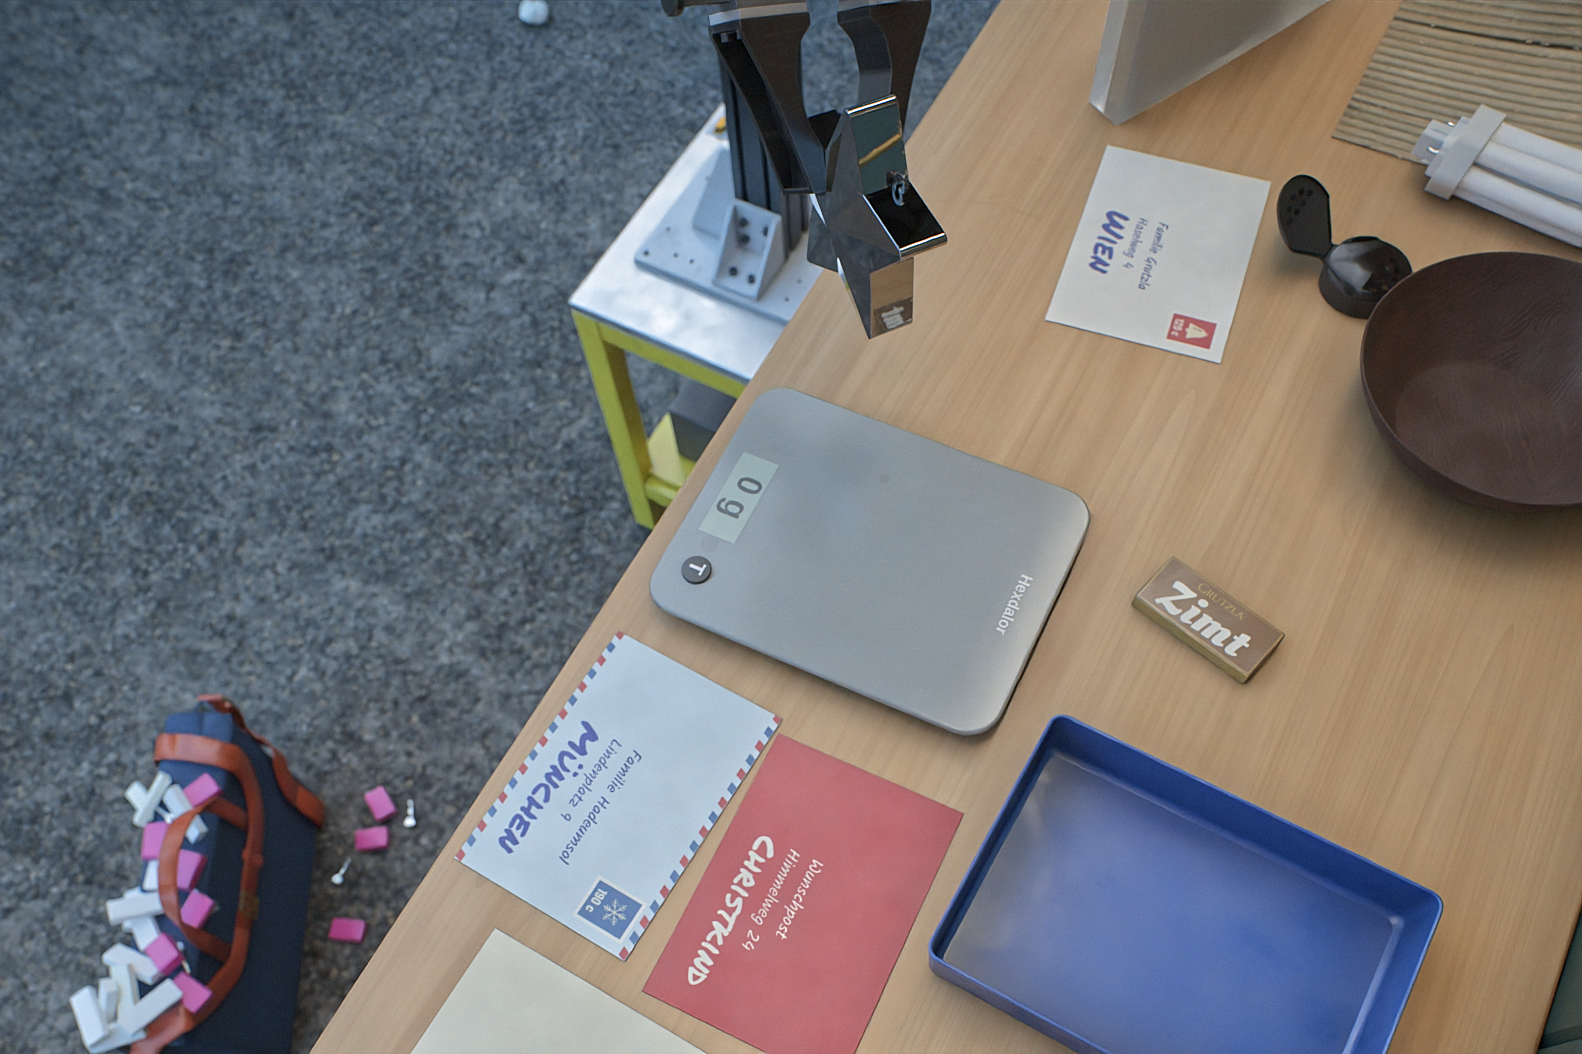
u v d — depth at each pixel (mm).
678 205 1390
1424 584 674
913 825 635
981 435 726
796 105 562
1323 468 705
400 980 619
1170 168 796
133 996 1268
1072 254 772
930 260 778
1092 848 623
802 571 676
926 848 630
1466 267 699
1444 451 704
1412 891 576
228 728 1411
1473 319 716
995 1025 596
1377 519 691
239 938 1396
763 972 610
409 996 616
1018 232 783
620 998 610
